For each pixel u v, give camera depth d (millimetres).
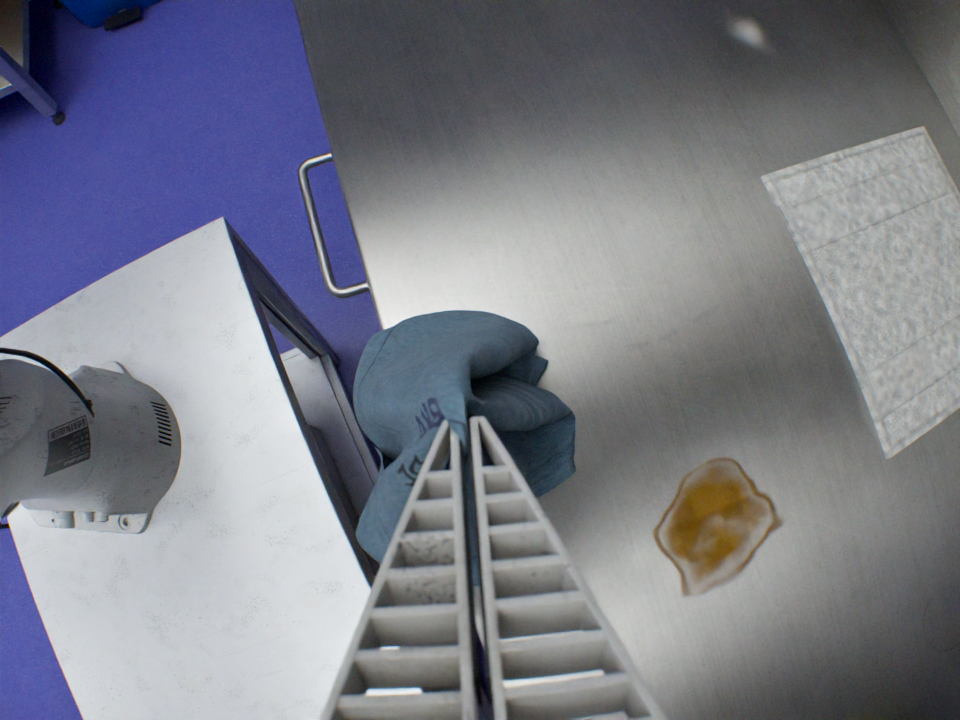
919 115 514
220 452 593
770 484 433
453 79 484
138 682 538
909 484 438
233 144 1432
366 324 1360
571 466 419
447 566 144
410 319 425
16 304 1325
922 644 411
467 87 483
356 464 1155
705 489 429
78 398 433
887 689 403
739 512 428
